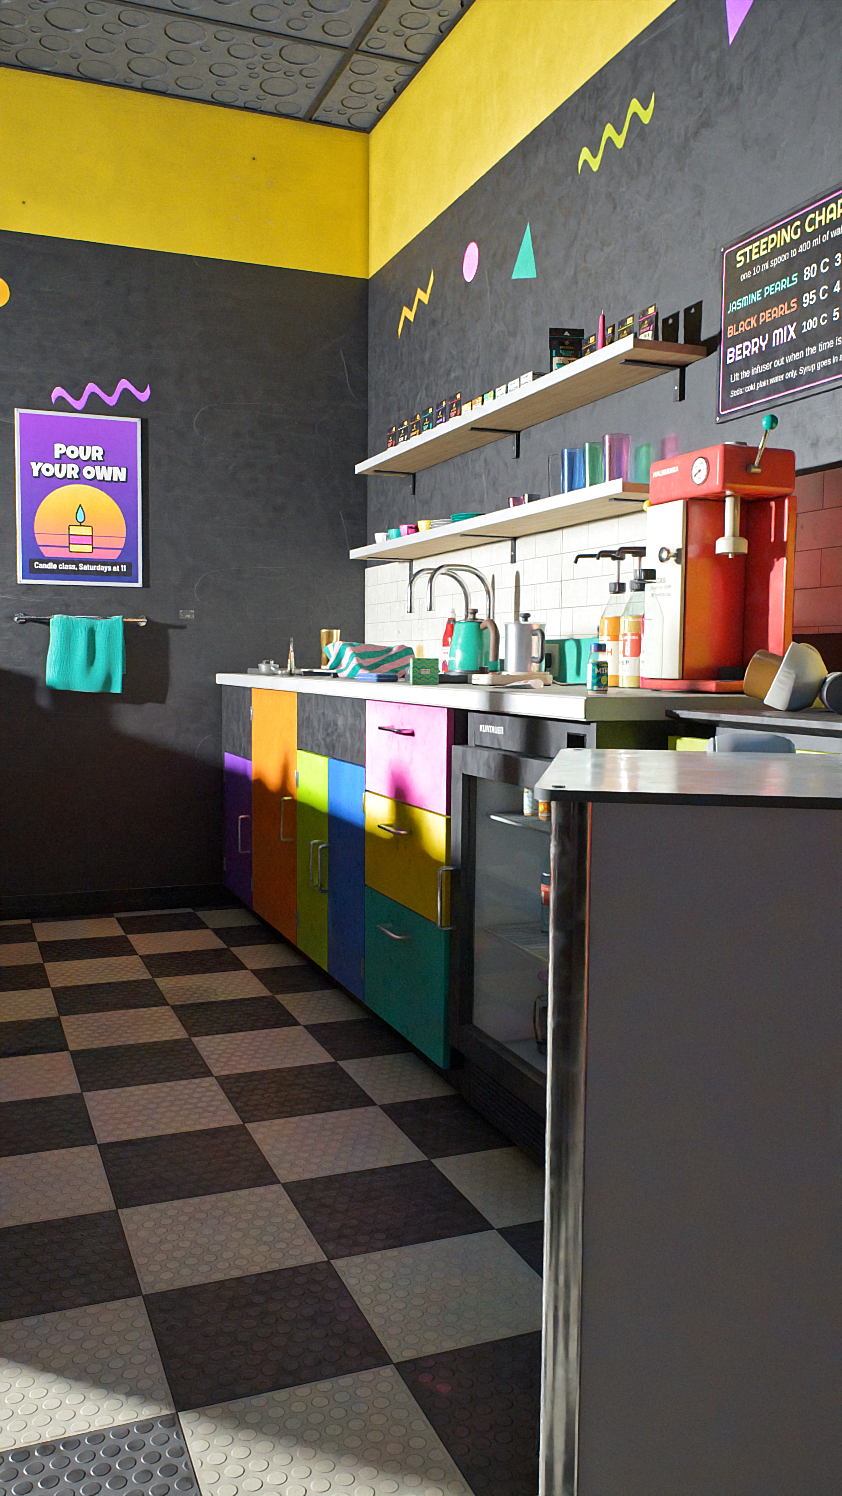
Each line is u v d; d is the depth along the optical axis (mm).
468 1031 2439
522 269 3429
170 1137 2387
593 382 2853
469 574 3805
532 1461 1429
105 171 4283
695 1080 938
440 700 2468
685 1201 947
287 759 3694
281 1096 2617
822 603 2266
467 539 3576
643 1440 968
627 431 2918
